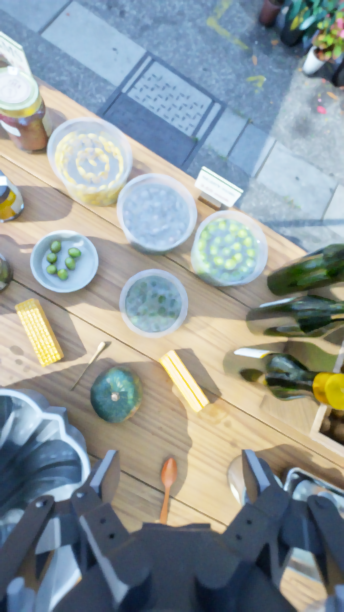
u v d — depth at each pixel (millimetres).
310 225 1526
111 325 381
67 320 370
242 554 87
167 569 89
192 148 1458
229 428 390
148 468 359
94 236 397
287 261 457
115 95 1413
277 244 459
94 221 401
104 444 354
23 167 393
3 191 328
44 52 1372
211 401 391
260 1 1742
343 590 79
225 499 373
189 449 374
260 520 101
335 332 342
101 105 1387
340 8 1418
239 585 81
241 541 92
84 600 80
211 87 1547
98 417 358
